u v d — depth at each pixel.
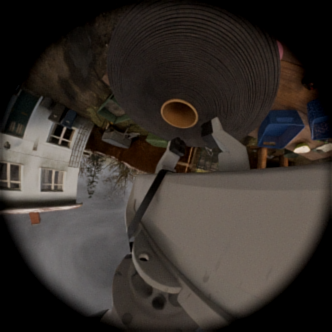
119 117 1.435
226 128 0.113
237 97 0.052
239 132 0.104
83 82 0.596
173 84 0.070
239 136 0.113
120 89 0.086
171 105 0.159
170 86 0.075
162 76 0.061
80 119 2.166
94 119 2.375
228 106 0.071
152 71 0.055
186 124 0.164
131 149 3.587
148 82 0.073
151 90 0.087
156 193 0.053
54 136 1.387
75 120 1.973
